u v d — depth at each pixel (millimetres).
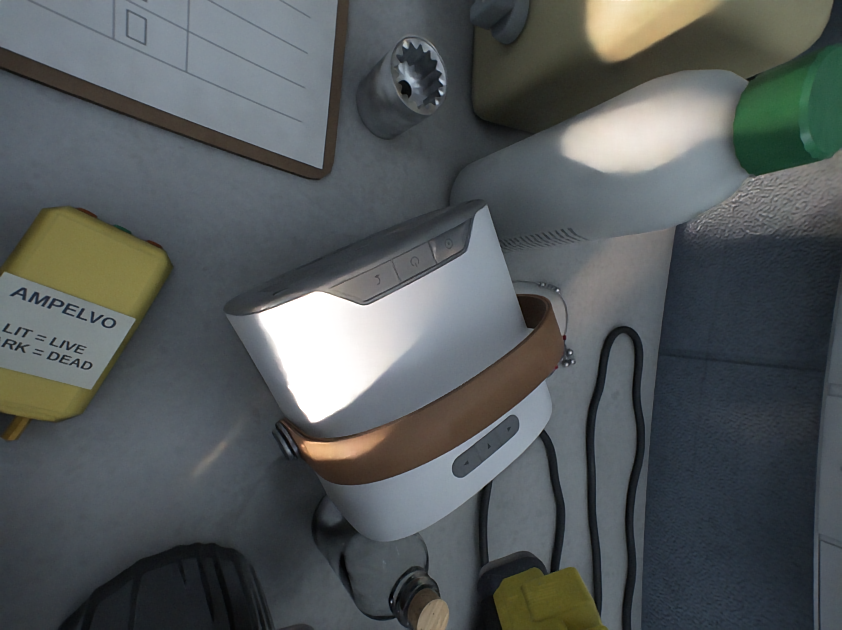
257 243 242
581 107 286
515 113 292
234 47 230
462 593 329
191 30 222
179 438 230
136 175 216
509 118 299
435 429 162
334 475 173
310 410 179
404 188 285
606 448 403
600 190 206
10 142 198
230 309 188
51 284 180
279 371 177
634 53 232
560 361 367
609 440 404
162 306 223
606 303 391
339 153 262
